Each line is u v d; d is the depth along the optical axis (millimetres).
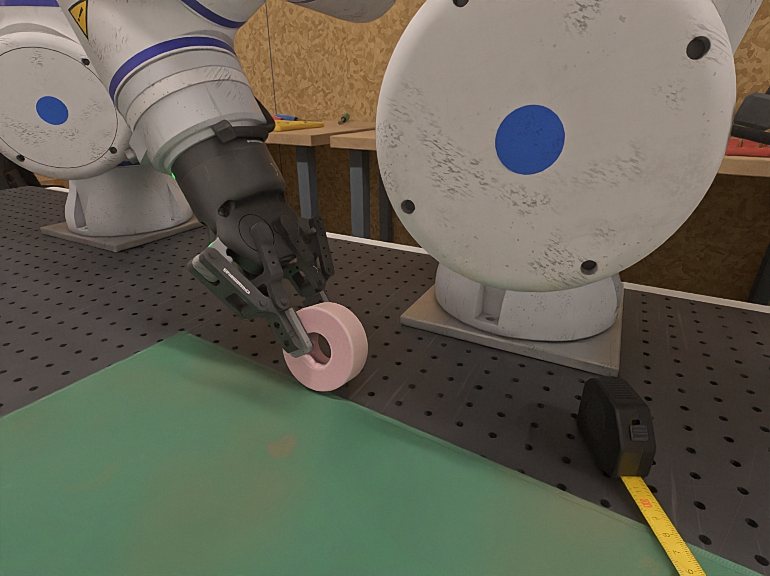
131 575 220
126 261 635
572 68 178
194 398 347
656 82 171
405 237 1826
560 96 184
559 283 216
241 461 288
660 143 178
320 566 224
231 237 316
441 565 225
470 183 211
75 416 327
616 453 265
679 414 336
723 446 305
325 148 1848
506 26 181
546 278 216
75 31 310
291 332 334
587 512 254
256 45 1822
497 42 184
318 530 243
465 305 433
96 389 357
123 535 240
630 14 165
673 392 361
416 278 581
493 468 283
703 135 172
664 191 184
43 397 347
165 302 511
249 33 1817
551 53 179
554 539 238
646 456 261
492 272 224
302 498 262
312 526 245
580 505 258
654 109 174
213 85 306
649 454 260
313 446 300
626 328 459
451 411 338
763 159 752
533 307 399
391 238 1809
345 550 232
